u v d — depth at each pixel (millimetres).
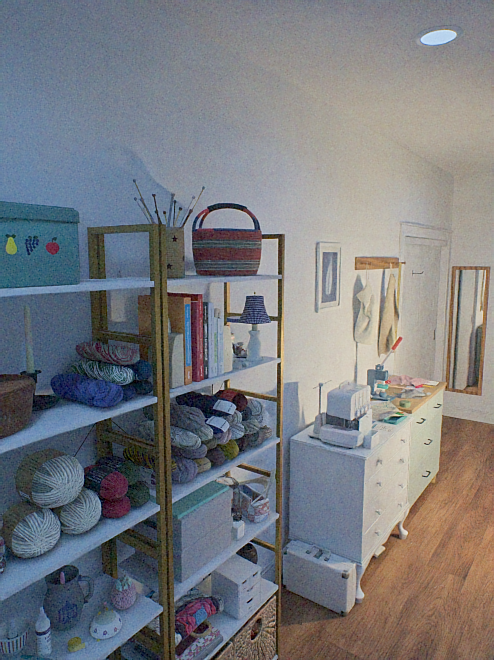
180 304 1542
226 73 2110
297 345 2817
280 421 2037
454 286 5503
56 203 1505
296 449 2737
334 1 1724
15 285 1077
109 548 1701
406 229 4185
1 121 1350
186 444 1609
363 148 3346
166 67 1826
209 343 1646
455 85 2561
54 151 1486
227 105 2132
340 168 3084
